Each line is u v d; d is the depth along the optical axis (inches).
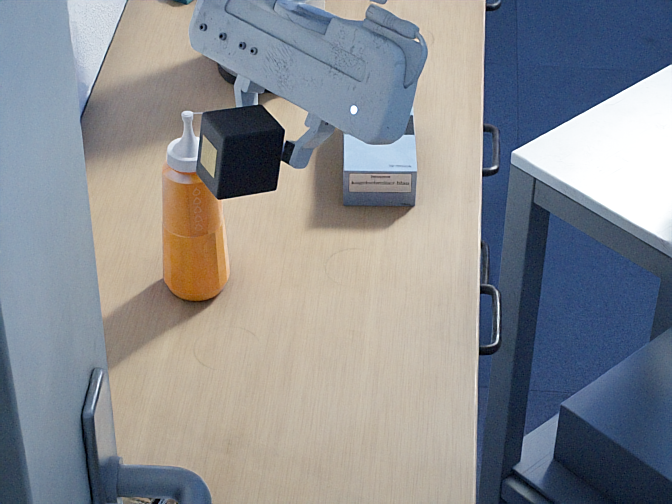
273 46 45.59
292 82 45.22
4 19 24.84
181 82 70.35
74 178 30.82
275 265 59.92
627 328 101.92
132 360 55.53
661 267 64.34
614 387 79.02
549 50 129.95
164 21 74.70
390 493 50.58
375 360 55.67
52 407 29.60
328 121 44.58
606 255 108.04
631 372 79.93
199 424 53.00
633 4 136.34
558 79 126.33
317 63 44.67
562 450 79.54
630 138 69.37
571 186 66.43
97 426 32.88
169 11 75.47
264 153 45.57
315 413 53.49
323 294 58.57
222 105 68.87
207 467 51.41
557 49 130.09
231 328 56.97
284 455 51.89
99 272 59.46
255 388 54.45
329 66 44.43
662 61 128.75
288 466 51.49
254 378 54.85
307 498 50.37
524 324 73.68
